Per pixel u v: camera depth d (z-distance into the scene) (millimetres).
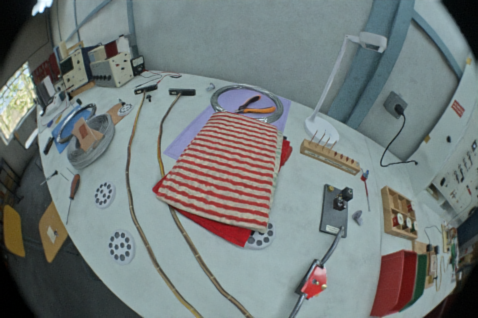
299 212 288
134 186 279
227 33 461
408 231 227
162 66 677
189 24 457
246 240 227
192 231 246
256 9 352
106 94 517
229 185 275
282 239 252
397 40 177
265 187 278
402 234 223
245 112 453
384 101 383
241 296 185
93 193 246
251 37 448
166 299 162
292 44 416
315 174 350
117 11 383
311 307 168
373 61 301
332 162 362
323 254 234
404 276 136
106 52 402
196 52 566
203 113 444
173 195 248
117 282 153
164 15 428
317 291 177
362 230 263
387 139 478
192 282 191
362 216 286
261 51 481
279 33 401
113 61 434
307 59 437
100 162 298
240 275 208
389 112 370
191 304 165
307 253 236
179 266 204
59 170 249
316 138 412
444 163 181
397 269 141
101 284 578
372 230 261
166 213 258
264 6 334
